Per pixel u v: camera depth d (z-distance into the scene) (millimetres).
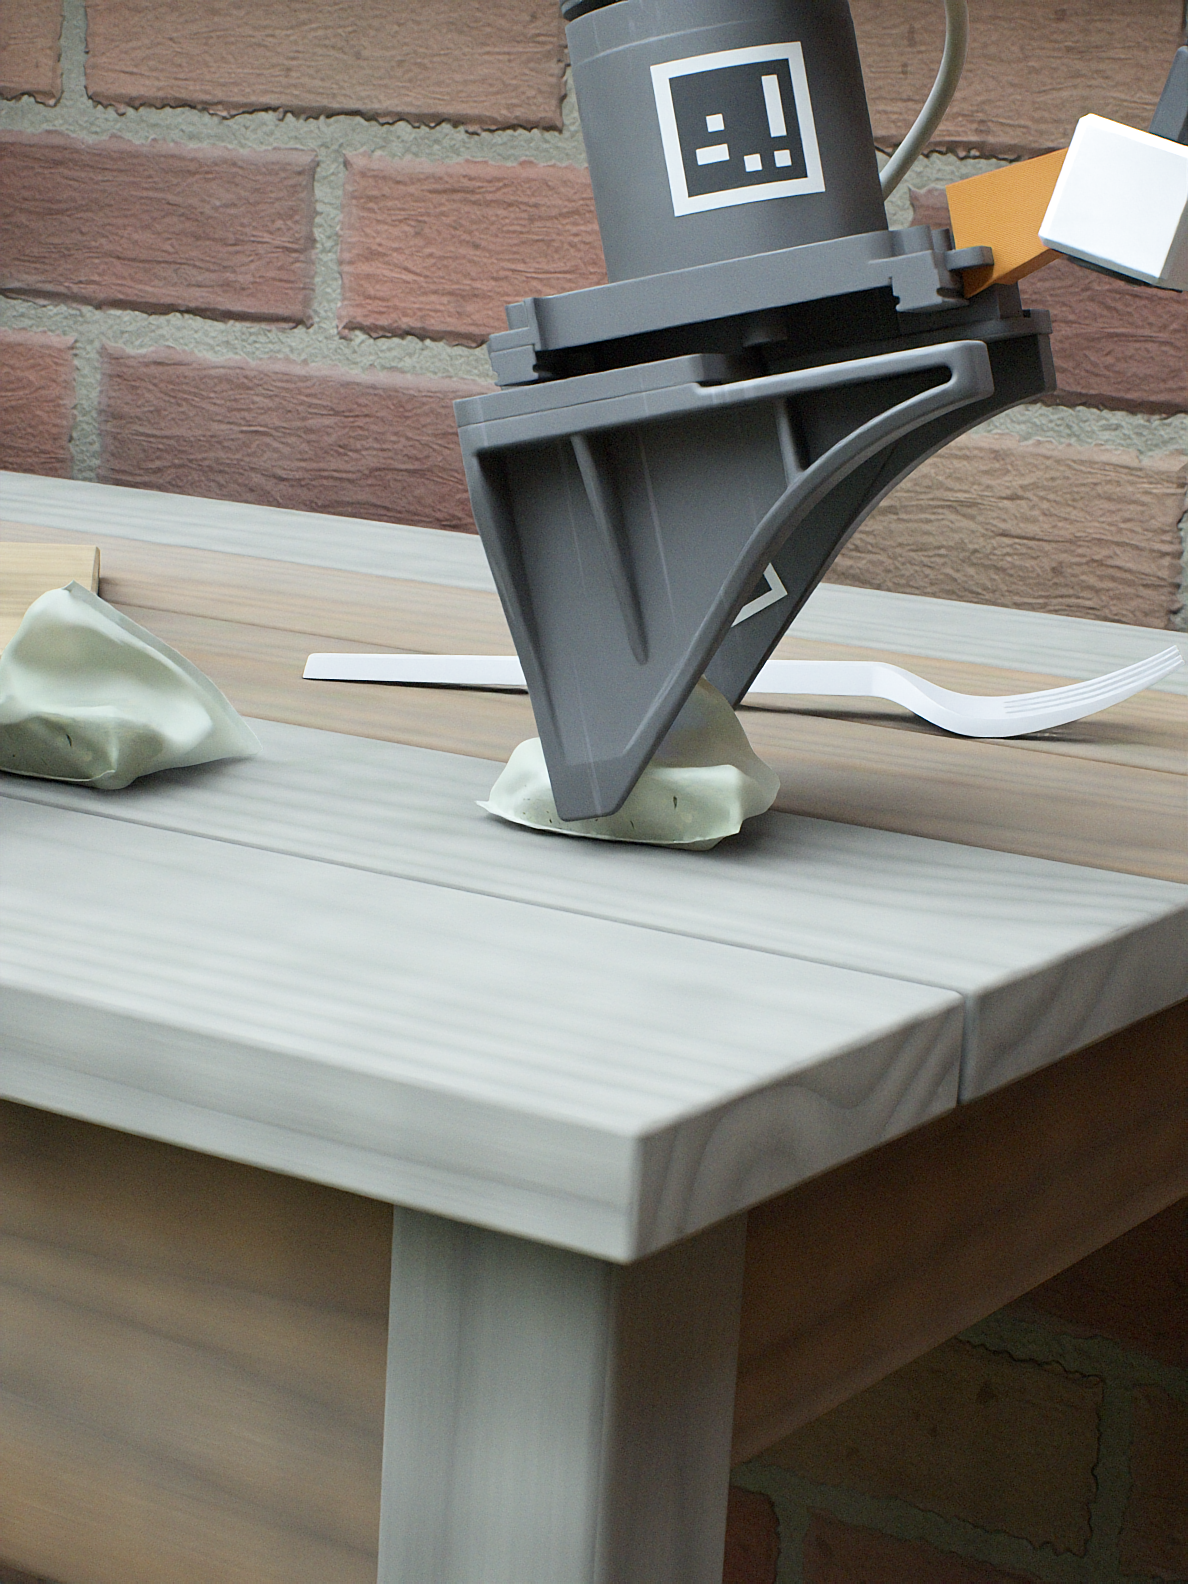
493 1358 549
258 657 885
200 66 1221
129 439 1263
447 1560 560
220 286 1230
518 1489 550
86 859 644
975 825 722
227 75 1215
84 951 575
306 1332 585
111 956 573
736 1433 595
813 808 731
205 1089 537
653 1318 547
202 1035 535
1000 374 698
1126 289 1040
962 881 668
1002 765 793
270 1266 588
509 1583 554
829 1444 1158
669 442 649
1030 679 921
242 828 678
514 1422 549
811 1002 569
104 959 571
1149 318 1037
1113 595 1057
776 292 638
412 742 782
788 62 648
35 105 1265
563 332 651
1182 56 629
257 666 871
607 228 667
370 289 1194
